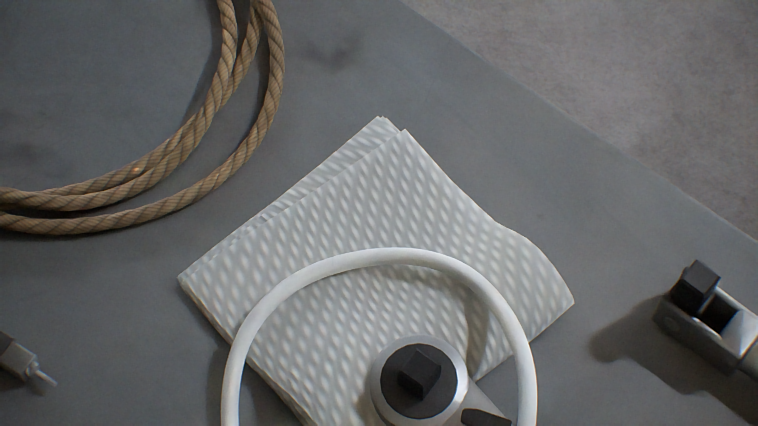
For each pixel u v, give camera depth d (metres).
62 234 0.650
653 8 1.730
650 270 0.644
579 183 0.663
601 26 1.718
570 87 1.680
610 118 1.662
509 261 0.619
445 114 0.679
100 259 0.644
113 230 0.651
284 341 0.618
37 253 0.646
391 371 0.594
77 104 0.680
